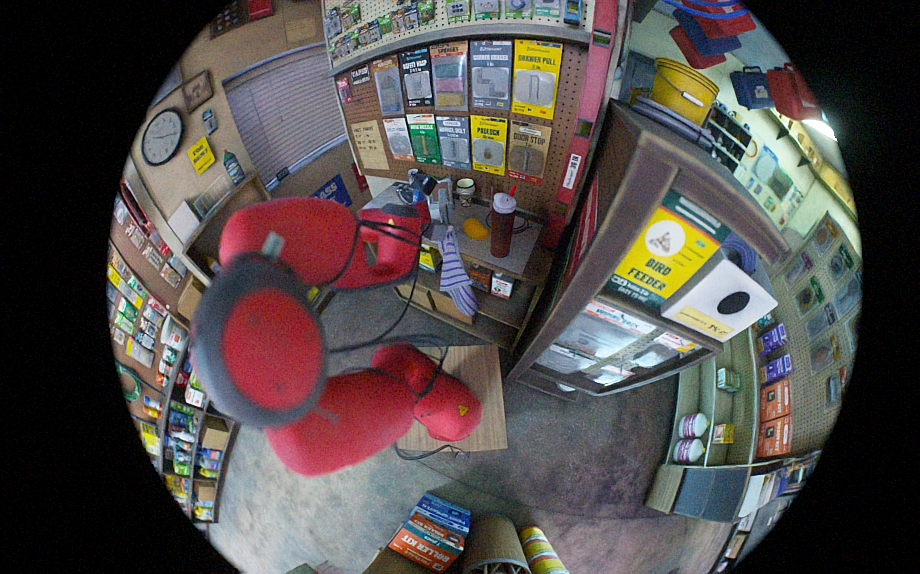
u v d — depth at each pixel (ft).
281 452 0.272
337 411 0.471
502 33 1.015
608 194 1.150
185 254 1.023
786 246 0.259
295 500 1.873
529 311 2.876
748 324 0.696
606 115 2.086
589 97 1.188
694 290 0.842
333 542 1.429
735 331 0.808
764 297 0.514
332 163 4.403
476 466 3.271
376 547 1.702
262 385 0.188
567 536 2.085
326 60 2.486
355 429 0.484
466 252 2.518
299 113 2.911
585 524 2.222
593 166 2.484
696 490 1.264
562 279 2.165
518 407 4.026
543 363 2.760
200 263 1.494
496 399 2.128
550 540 2.074
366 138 2.848
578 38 0.839
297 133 3.217
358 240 0.798
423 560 1.168
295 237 0.465
